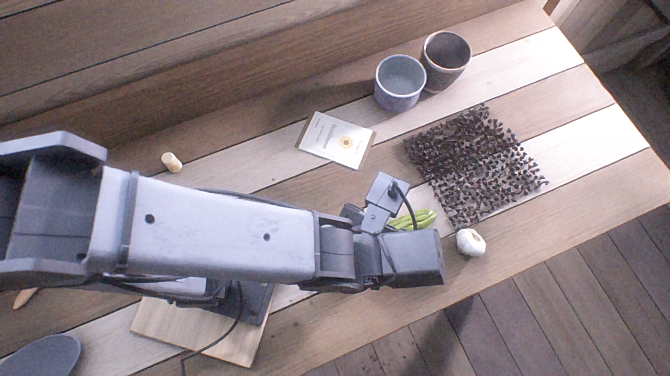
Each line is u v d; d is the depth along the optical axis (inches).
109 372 22.59
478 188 26.29
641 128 65.36
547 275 57.04
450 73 25.73
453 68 28.29
